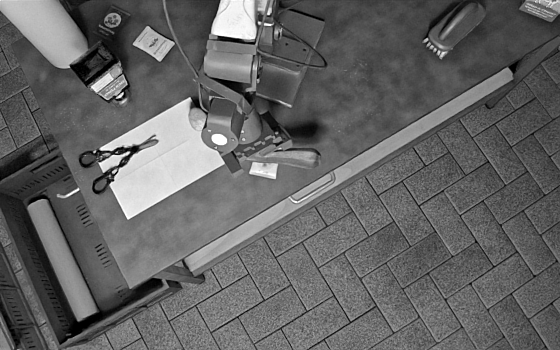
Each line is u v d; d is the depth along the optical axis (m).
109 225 0.999
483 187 1.808
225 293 1.743
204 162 1.025
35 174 1.705
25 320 1.677
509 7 1.095
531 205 1.790
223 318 1.722
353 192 1.816
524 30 1.081
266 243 1.786
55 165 1.727
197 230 0.992
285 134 0.850
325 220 1.796
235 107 0.726
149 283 1.746
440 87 1.052
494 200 1.795
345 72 1.066
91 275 1.757
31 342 1.716
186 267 1.519
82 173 1.027
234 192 1.009
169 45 1.086
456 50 1.072
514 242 1.756
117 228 0.997
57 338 1.509
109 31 1.096
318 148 1.026
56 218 1.782
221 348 1.698
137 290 1.741
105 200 1.012
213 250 1.529
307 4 1.108
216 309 1.730
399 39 1.082
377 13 1.098
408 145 1.609
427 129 1.605
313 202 1.573
